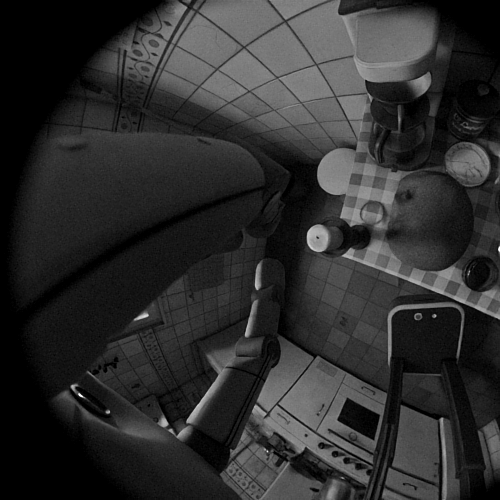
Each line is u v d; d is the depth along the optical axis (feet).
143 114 1.409
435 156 0.911
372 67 0.337
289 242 4.983
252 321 0.256
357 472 1.706
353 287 4.056
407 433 2.442
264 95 1.378
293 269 5.080
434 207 0.819
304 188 4.015
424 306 2.454
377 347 3.891
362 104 1.250
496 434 1.406
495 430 1.512
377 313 3.780
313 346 5.188
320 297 4.691
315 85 1.120
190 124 2.095
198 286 3.587
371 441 2.334
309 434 2.493
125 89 0.799
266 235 0.280
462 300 0.984
